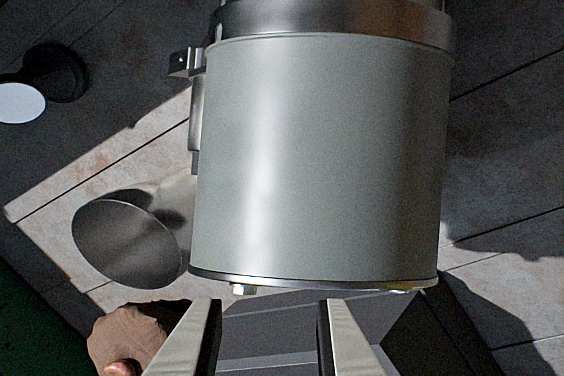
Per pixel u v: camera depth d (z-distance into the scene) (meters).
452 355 0.560
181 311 0.749
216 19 0.379
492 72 0.483
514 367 0.604
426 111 0.362
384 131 0.347
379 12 0.345
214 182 0.367
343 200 0.342
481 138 0.510
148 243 0.634
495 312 0.583
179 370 0.126
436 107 0.370
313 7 0.343
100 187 0.702
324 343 0.138
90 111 0.655
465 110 0.501
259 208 0.347
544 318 0.566
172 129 0.626
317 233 0.340
